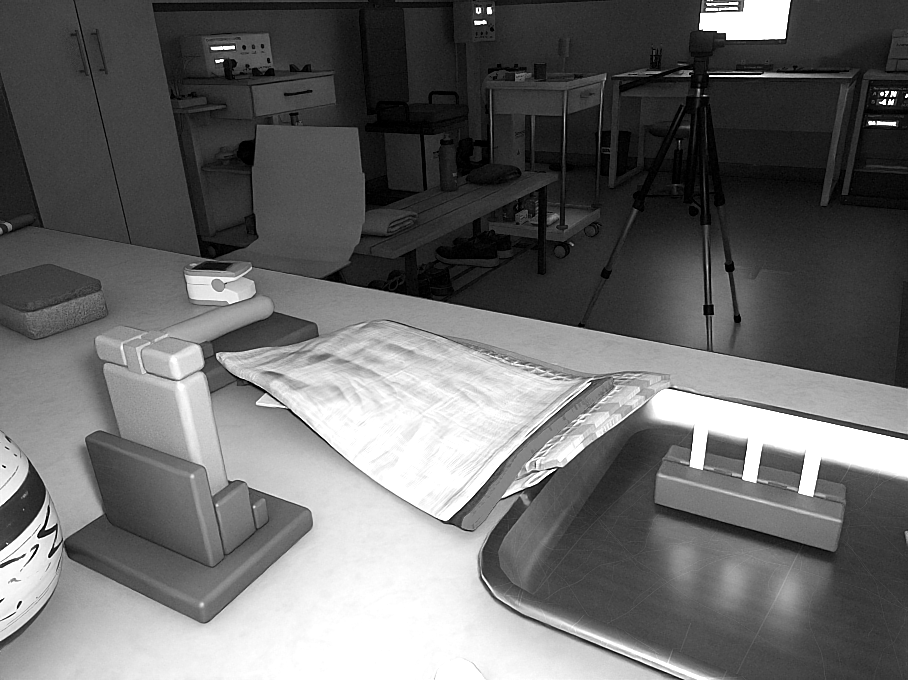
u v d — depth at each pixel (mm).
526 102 3369
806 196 4569
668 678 259
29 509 271
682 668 239
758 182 4981
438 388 423
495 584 277
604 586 299
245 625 289
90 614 297
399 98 4794
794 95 4651
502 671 264
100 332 576
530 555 313
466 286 2835
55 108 2652
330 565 319
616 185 4983
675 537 326
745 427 394
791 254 3516
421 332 499
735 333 2687
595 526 335
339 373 439
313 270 2120
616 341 525
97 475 319
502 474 342
